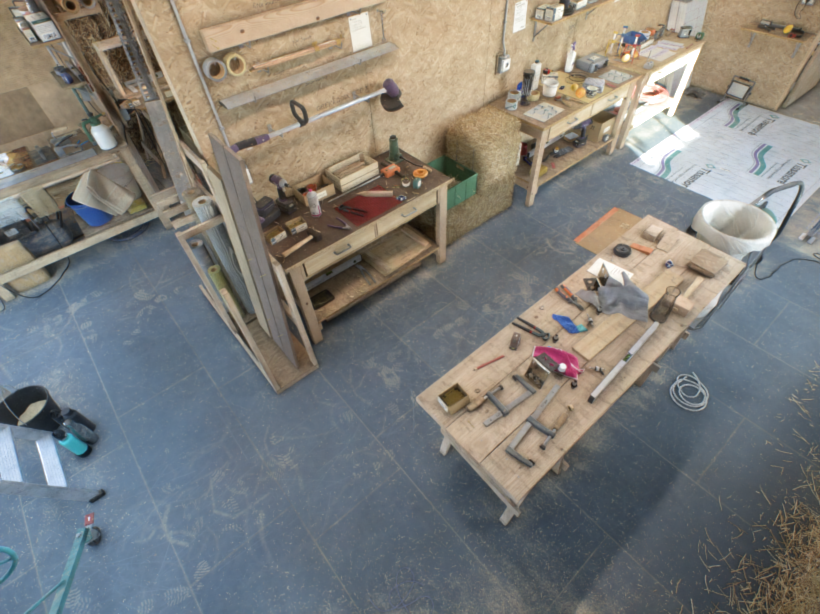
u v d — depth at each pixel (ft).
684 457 8.375
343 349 10.375
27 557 7.723
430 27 9.946
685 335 9.400
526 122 11.901
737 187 13.827
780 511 7.670
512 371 6.859
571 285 7.972
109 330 11.071
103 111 11.624
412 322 10.822
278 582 7.310
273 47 7.993
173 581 7.385
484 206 12.846
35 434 8.308
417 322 10.815
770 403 9.021
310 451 8.770
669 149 15.426
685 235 8.720
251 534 7.812
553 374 6.774
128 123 15.731
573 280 8.051
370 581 7.263
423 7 9.541
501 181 12.619
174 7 6.683
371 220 9.329
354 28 8.781
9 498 8.414
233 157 6.366
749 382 9.355
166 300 11.671
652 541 7.470
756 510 7.717
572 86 12.766
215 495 8.285
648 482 8.104
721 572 7.136
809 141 15.362
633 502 7.889
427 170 10.403
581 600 6.970
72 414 8.752
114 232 12.682
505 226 13.068
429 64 10.517
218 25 7.167
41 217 11.116
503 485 5.719
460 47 10.844
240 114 8.283
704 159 14.928
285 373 9.820
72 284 12.229
